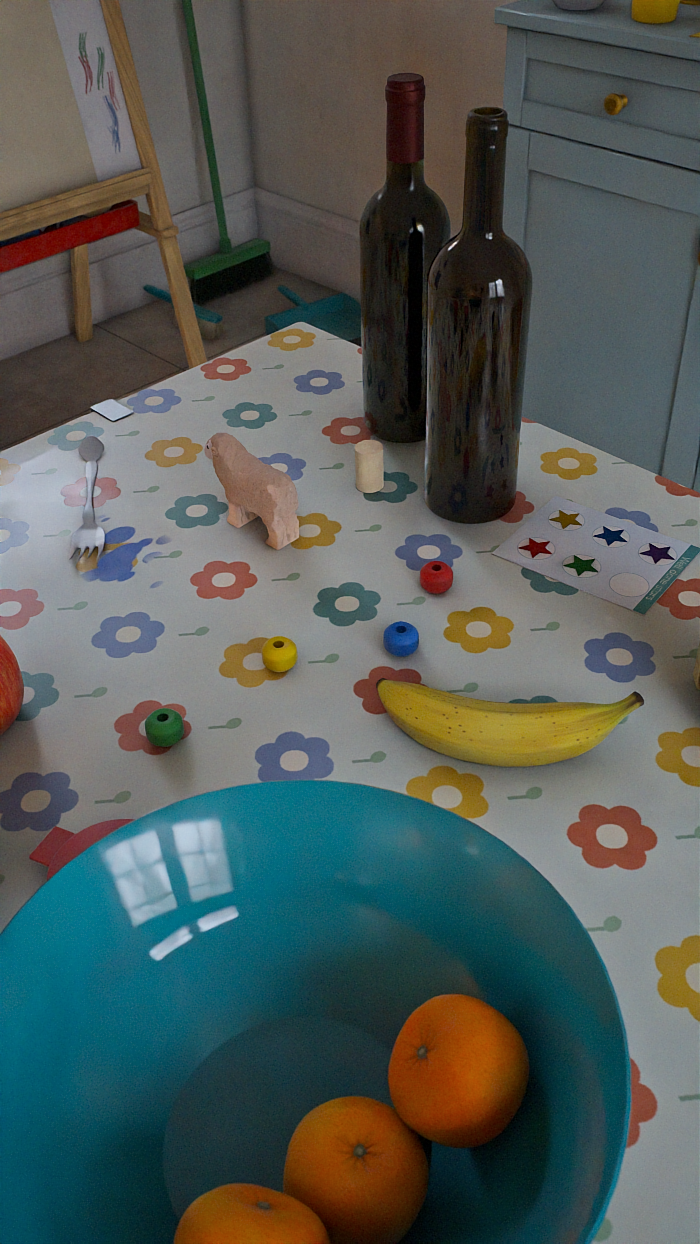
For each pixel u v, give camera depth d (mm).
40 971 518
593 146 1807
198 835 569
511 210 1980
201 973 569
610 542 891
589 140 1803
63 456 1020
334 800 572
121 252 2951
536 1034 509
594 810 683
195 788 706
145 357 2828
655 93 1693
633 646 797
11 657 731
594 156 1810
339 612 836
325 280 3122
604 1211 408
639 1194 509
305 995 575
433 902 561
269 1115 534
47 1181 472
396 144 873
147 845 558
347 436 1033
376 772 712
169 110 2887
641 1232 497
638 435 2016
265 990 575
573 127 1813
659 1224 499
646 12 1671
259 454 1013
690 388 1882
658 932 615
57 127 2203
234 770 717
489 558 882
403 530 915
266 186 3152
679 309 1836
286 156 3036
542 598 842
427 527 917
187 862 568
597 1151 436
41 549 910
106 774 718
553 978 508
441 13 2465
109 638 821
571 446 1008
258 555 894
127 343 2892
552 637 807
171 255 2445
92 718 757
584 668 781
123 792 705
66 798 703
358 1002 570
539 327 2066
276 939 580
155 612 843
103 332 2947
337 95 2799
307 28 2768
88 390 2703
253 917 580
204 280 3039
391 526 920
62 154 2224
